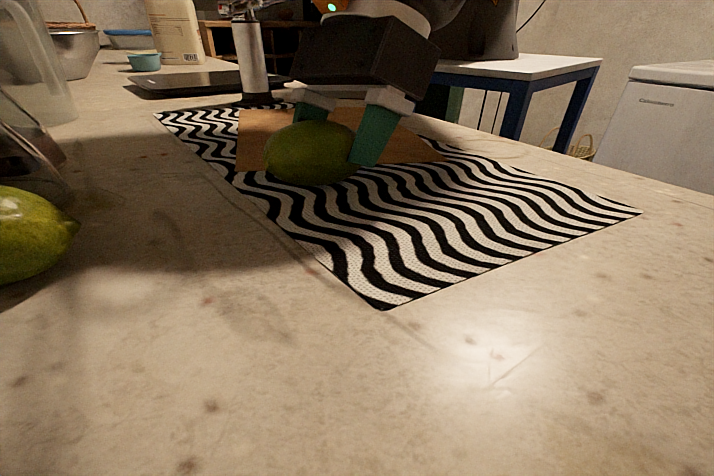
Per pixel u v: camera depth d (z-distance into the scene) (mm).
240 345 158
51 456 117
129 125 452
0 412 130
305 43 285
